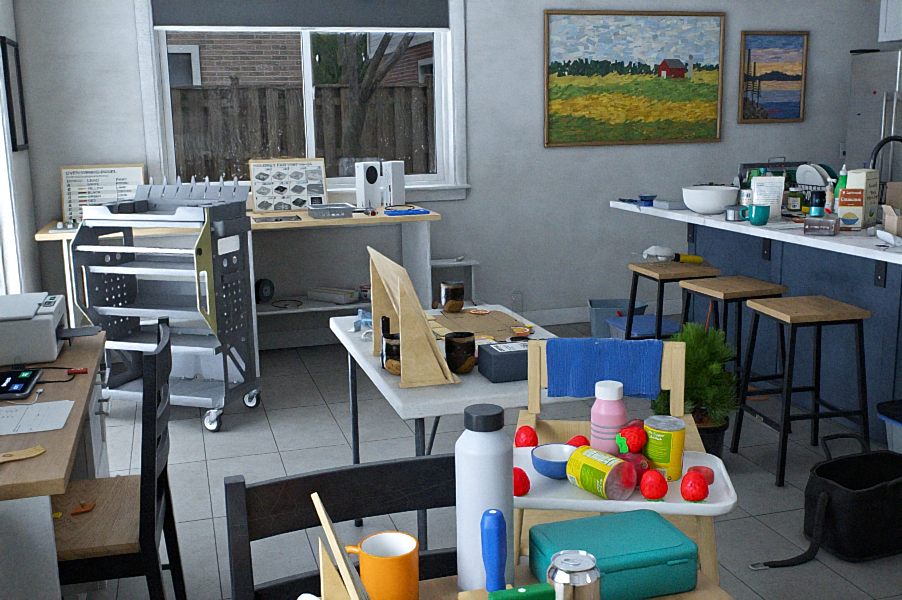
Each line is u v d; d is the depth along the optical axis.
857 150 6.368
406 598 1.256
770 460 3.847
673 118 6.350
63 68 5.242
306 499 1.418
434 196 5.970
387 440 4.169
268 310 5.443
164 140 5.557
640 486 1.644
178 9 5.381
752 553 3.048
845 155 6.785
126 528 2.252
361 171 5.622
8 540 1.759
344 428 4.340
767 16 6.425
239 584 1.372
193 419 4.512
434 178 6.112
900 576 2.881
